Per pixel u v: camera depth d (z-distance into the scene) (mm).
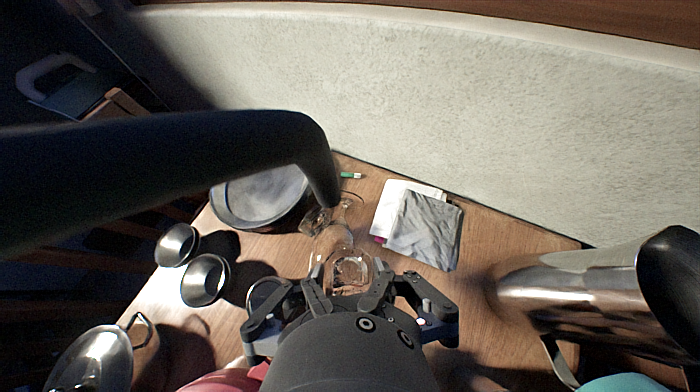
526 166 263
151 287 336
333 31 229
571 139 203
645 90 142
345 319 70
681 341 130
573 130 195
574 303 155
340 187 390
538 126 210
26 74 446
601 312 136
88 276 1084
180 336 295
